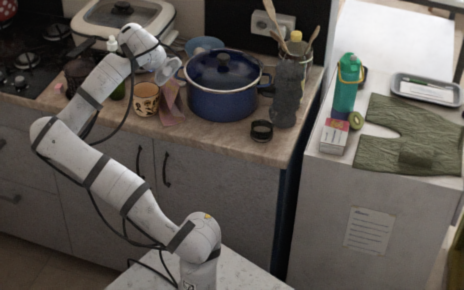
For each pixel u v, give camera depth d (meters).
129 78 2.148
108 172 1.439
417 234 1.993
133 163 2.096
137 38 1.511
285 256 2.427
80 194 2.301
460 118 2.093
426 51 3.613
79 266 2.671
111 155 2.108
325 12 2.088
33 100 2.049
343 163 1.914
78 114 1.515
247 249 2.178
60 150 1.431
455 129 2.032
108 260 2.514
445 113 2.113
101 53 2.087
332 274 2.249
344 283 2.260
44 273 2.633
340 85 1.973
